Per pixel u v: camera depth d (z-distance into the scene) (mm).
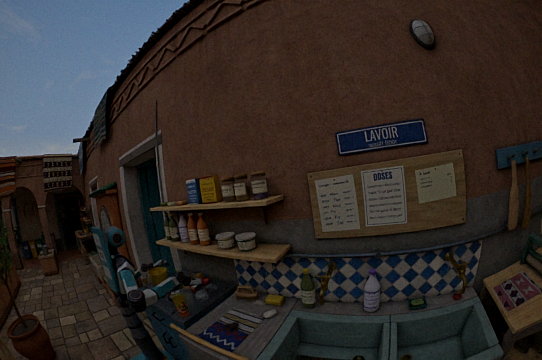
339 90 895
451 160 636
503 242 434
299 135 1016
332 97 916
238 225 1250
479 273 517
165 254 2595
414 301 671
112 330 1307
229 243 1121
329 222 943
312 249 1012
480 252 529
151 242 2420
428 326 526
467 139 592
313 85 958
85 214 4624
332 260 921
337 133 911
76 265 3113
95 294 2042
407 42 682
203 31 1360
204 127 1359
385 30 729
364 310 789
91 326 1193
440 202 672
